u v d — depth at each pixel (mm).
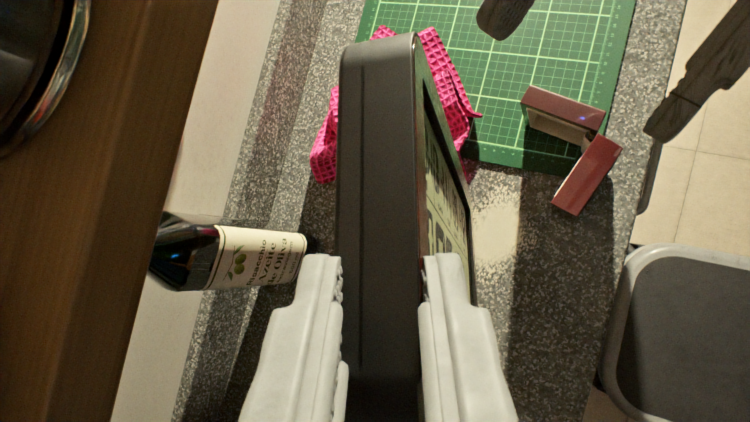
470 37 497
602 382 991
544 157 453
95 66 127
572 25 455
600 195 432
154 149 133
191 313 519
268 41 529
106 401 138
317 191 555
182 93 138
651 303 954
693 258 933
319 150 509
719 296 907
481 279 467
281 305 558
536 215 453
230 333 559
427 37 495
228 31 470
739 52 148
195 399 526
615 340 975
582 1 454
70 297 121
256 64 520
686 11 1200
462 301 110
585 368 421
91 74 127
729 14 149
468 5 501
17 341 128
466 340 98
